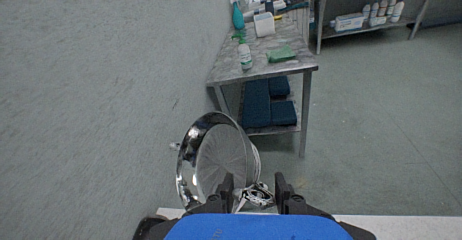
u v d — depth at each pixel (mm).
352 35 2579
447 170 968
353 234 93
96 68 330
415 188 948
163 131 520
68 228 258
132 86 416
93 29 329
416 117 1278
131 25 428
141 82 448
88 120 307
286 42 993
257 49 1021
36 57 240
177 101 613
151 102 479
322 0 1922
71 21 290
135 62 432
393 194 957
